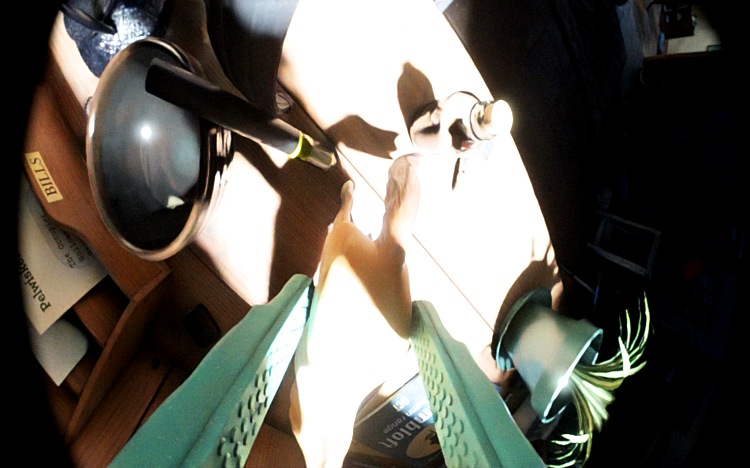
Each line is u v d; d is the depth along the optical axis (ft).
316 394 0.281
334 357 0.246
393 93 0.576
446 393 0.174
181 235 0.309
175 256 0.500
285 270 0.615
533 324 0.825
